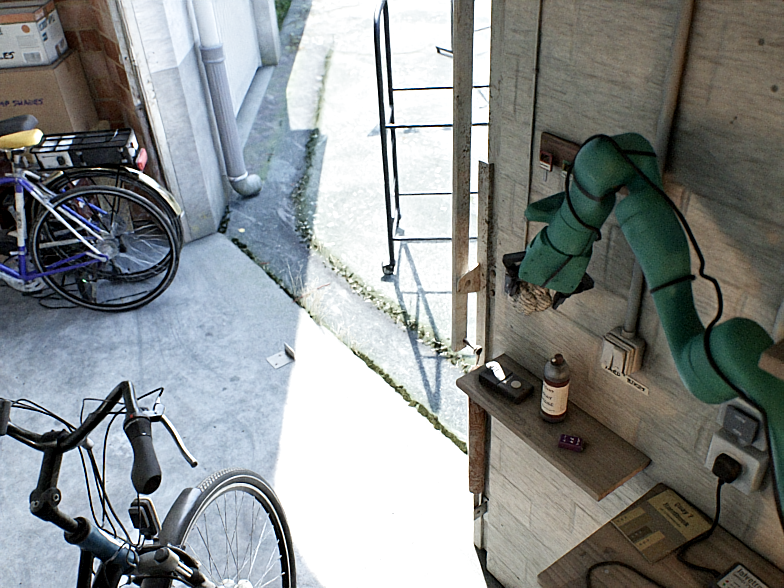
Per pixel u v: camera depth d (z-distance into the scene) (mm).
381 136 3218
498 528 2086
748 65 953
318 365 3122
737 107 988
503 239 1536
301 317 3415
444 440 2723
